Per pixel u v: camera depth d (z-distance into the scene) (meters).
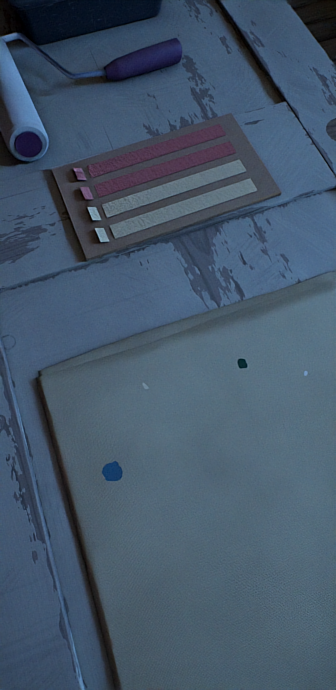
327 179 0.483
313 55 0.558
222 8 0.606
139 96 0.547
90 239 0.453
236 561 0.345
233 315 0.425
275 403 0.391
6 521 0.357
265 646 0.323
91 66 0.570
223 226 0.470
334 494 0.362
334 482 0.365
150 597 0.336
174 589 0.338
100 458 0.376
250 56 0.570
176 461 0.374
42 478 0.376
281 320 0.420
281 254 0.455
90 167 0.488
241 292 0.440
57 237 0.462
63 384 0.402
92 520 0.359
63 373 0.406
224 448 0.378
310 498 0.361
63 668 0.318
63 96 0.550
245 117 0.520
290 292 0.435
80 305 0.438
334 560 0.344
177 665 0.319
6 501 0.363
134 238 0.452
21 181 0.491
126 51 0.580
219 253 0.458
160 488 0.366
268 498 0.362
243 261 0.453
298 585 0.338
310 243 0.460
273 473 0.370
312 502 0.360
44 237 0.462
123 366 0.406
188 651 0.322
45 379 0.405
